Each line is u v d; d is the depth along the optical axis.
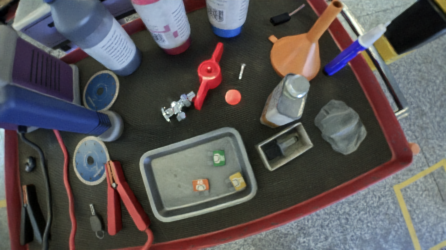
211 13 0.303
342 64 0.257
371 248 0.830
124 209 0.311
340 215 0.918
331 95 0.303
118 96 0.368
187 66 0.360
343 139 0.266
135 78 0.372
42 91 0.273
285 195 0.278
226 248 0.983
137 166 0.328
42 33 0.424
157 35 0.295
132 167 0.328
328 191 0.266
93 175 0.334
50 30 0.426
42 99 0.174
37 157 0.369
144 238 0.293
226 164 0.303
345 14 0.328
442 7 0.343
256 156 0.302
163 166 0.318
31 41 1.742
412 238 0.791
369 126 0.278
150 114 0.347
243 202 0.286
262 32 0.355
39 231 0.301
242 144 0.284
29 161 0.352
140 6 0.222
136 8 0.233
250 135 0.311
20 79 0.231
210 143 0.315
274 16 0.346
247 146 0.308
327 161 0.278
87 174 0.337
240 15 0.294
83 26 0.209
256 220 0.274
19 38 0.243
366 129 0.278
